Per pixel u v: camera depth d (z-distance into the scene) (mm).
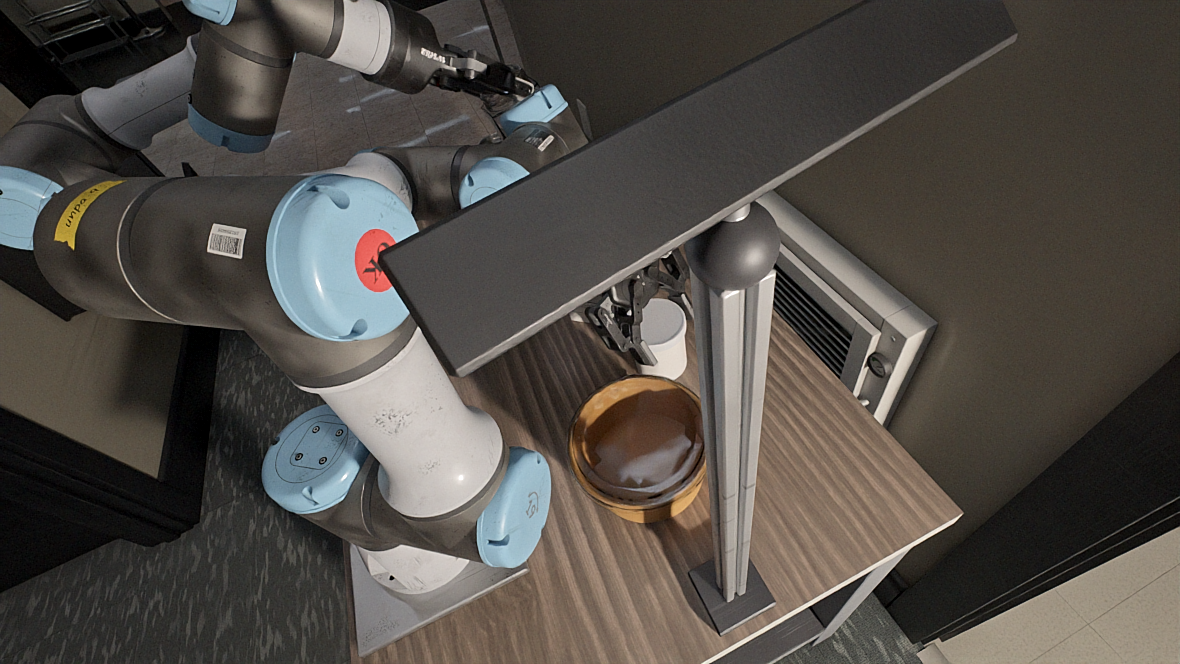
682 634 472
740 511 310
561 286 102
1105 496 492
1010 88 428
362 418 285
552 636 489
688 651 463
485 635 500
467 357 97
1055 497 549
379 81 489
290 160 2932
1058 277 460
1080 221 423
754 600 468
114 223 228
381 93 3307
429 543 384
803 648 1085
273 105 452
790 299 830
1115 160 382
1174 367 390
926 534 489
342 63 464
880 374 685
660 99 1070
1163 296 392
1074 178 413
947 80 130
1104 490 491
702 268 146
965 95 466
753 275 144
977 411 624
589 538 541
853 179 647
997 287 523
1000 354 556
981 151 475
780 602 474
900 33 126
